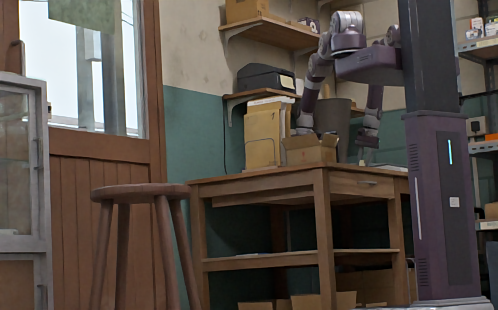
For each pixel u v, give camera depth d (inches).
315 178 149.44
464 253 133.69
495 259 169.42
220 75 176.14
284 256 151.96
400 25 137.21
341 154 161.93
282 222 181.55
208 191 161.55
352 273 177.42
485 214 172.56
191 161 166.35
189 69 169.10
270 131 155.99
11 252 106.84
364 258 169.99
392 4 202.52
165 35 165.00
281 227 181.08
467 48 174.39
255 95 173.08
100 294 105.99
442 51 137.97
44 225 111.33
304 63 199.91
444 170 133.65
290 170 151.61
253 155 157.30
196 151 167.79
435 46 137.22
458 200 134.49
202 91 171.27
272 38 185.39
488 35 174.20
